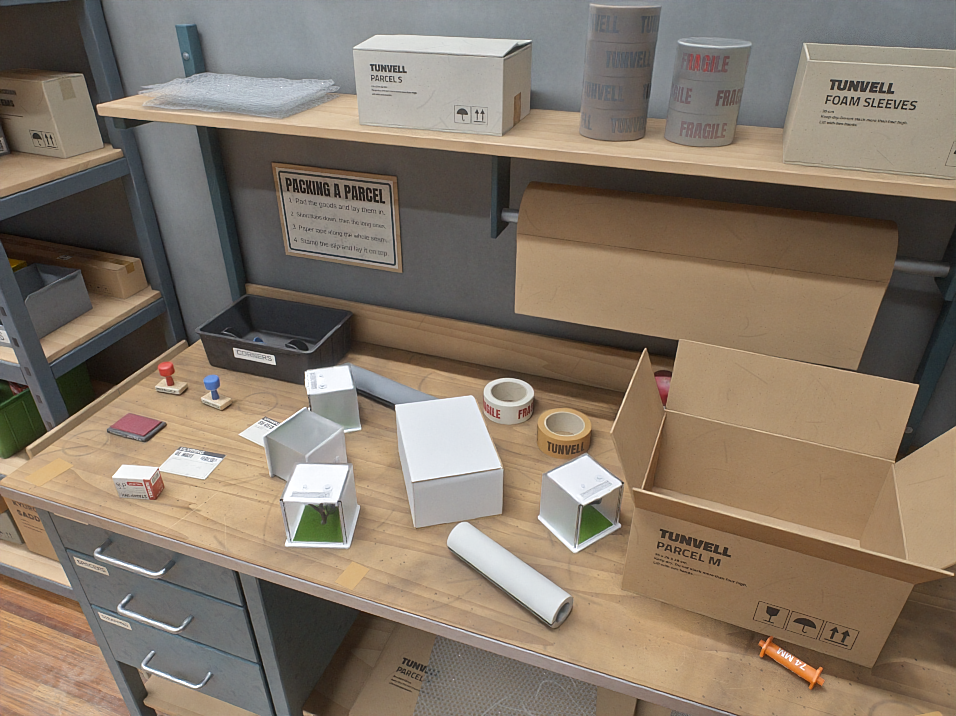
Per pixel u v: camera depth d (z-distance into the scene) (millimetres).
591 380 1554
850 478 1111
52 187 1480
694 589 1016
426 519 1174
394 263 1595
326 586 1083
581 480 1142
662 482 1262
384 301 1665
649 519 984
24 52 1656
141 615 1339
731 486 1207
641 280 1177
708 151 1048
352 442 1386
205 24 1457
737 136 1129
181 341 1931
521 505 1235
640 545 1015
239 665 1376
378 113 1165
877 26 1071
